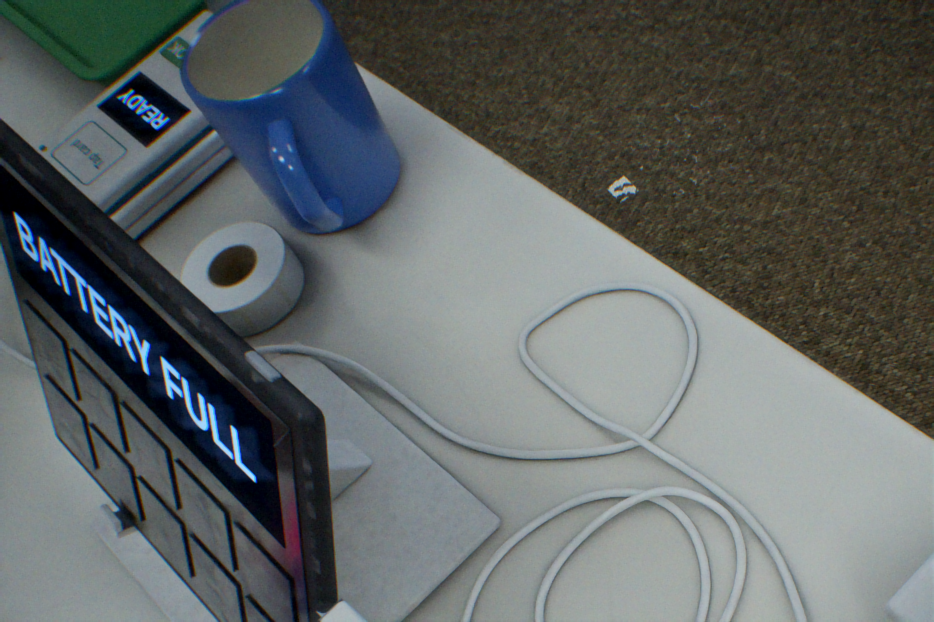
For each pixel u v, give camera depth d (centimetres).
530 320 56.7
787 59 187.3
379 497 53.0
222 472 40.4
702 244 174.3
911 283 162.9
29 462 59.9
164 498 47.0
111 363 44.3
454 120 198.4
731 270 170.9
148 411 43.6
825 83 183.2
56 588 55.9
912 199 169.3
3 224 46.9
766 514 49.2
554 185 186.4
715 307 54.5
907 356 157.8
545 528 51.3
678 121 186.6
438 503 52.1
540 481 52.4
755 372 52.4
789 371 52.1
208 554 45.7
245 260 61.3
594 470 52.0
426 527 51.7
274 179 58.5
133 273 38.6
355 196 60.4
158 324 38.6
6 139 42.7
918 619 42.1
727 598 47.8
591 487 51.7
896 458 49.0
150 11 74.4
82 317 44.5
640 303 55.6
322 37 54.5
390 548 51.7
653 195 180.8
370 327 58.8
